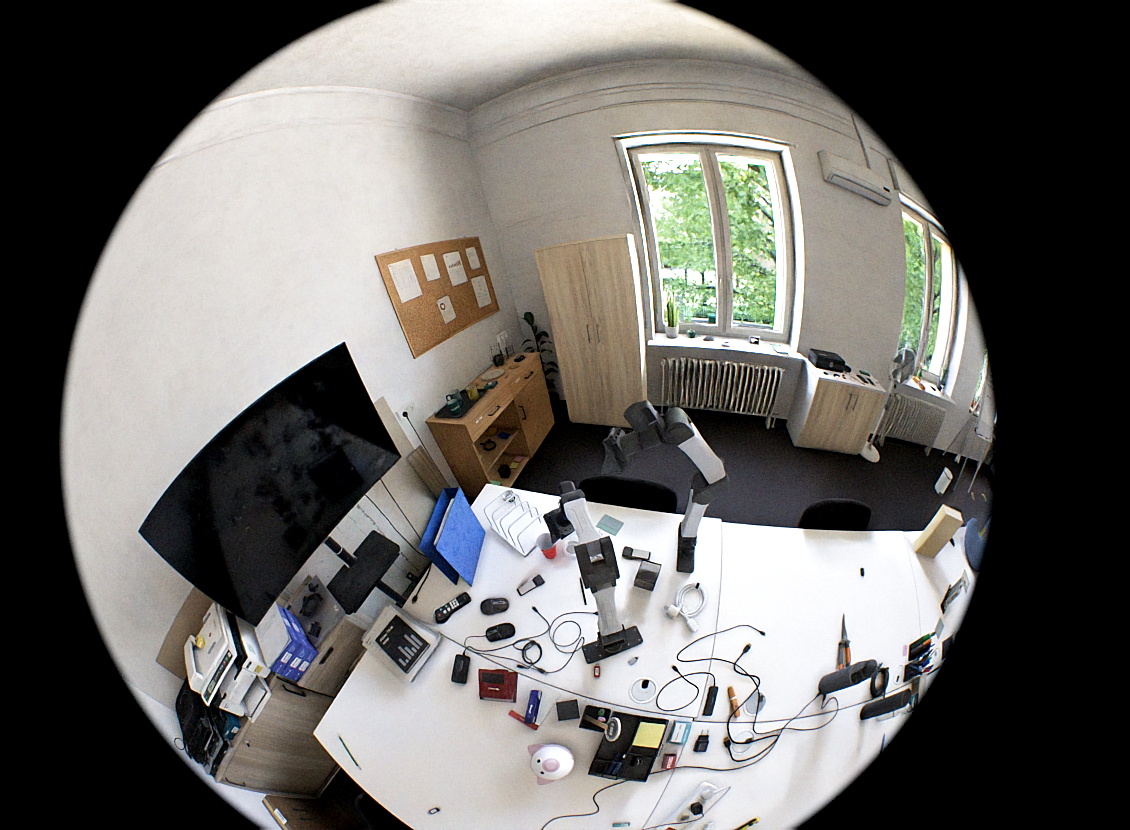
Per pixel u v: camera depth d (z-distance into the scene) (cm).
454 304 206.5
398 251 148.7
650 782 31.6
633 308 196.8
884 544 47.6
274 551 78.4
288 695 59.2
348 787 51.5
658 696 55.7
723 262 179.2
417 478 193.2
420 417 196.1
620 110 100.4
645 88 76.8
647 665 65.2
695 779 27.2
